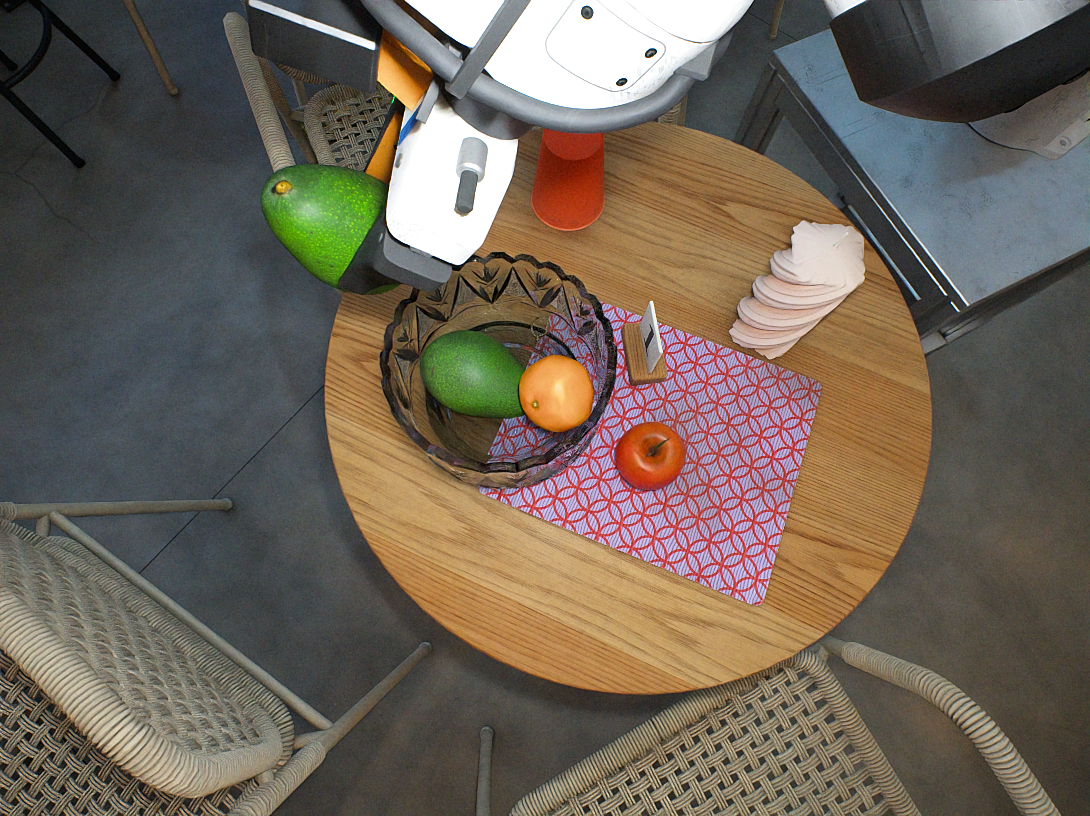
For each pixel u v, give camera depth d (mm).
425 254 242
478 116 216
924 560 1251
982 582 1239
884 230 741
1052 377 1380
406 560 518
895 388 573
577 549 523
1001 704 1170
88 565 760
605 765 732
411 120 228
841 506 538
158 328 1386
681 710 751
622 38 159
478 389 452
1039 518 1281
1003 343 1404
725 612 509
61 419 1317
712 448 549
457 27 167
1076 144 734
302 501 1271
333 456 545
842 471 547
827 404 567
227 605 1206
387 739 1137
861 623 1212
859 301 600
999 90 189
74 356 1363
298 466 1293
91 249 1446
